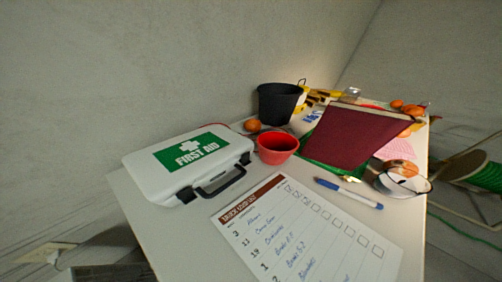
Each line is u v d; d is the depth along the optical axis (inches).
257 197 12.91
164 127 17.37
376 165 17.07
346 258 9.56
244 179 14.64
